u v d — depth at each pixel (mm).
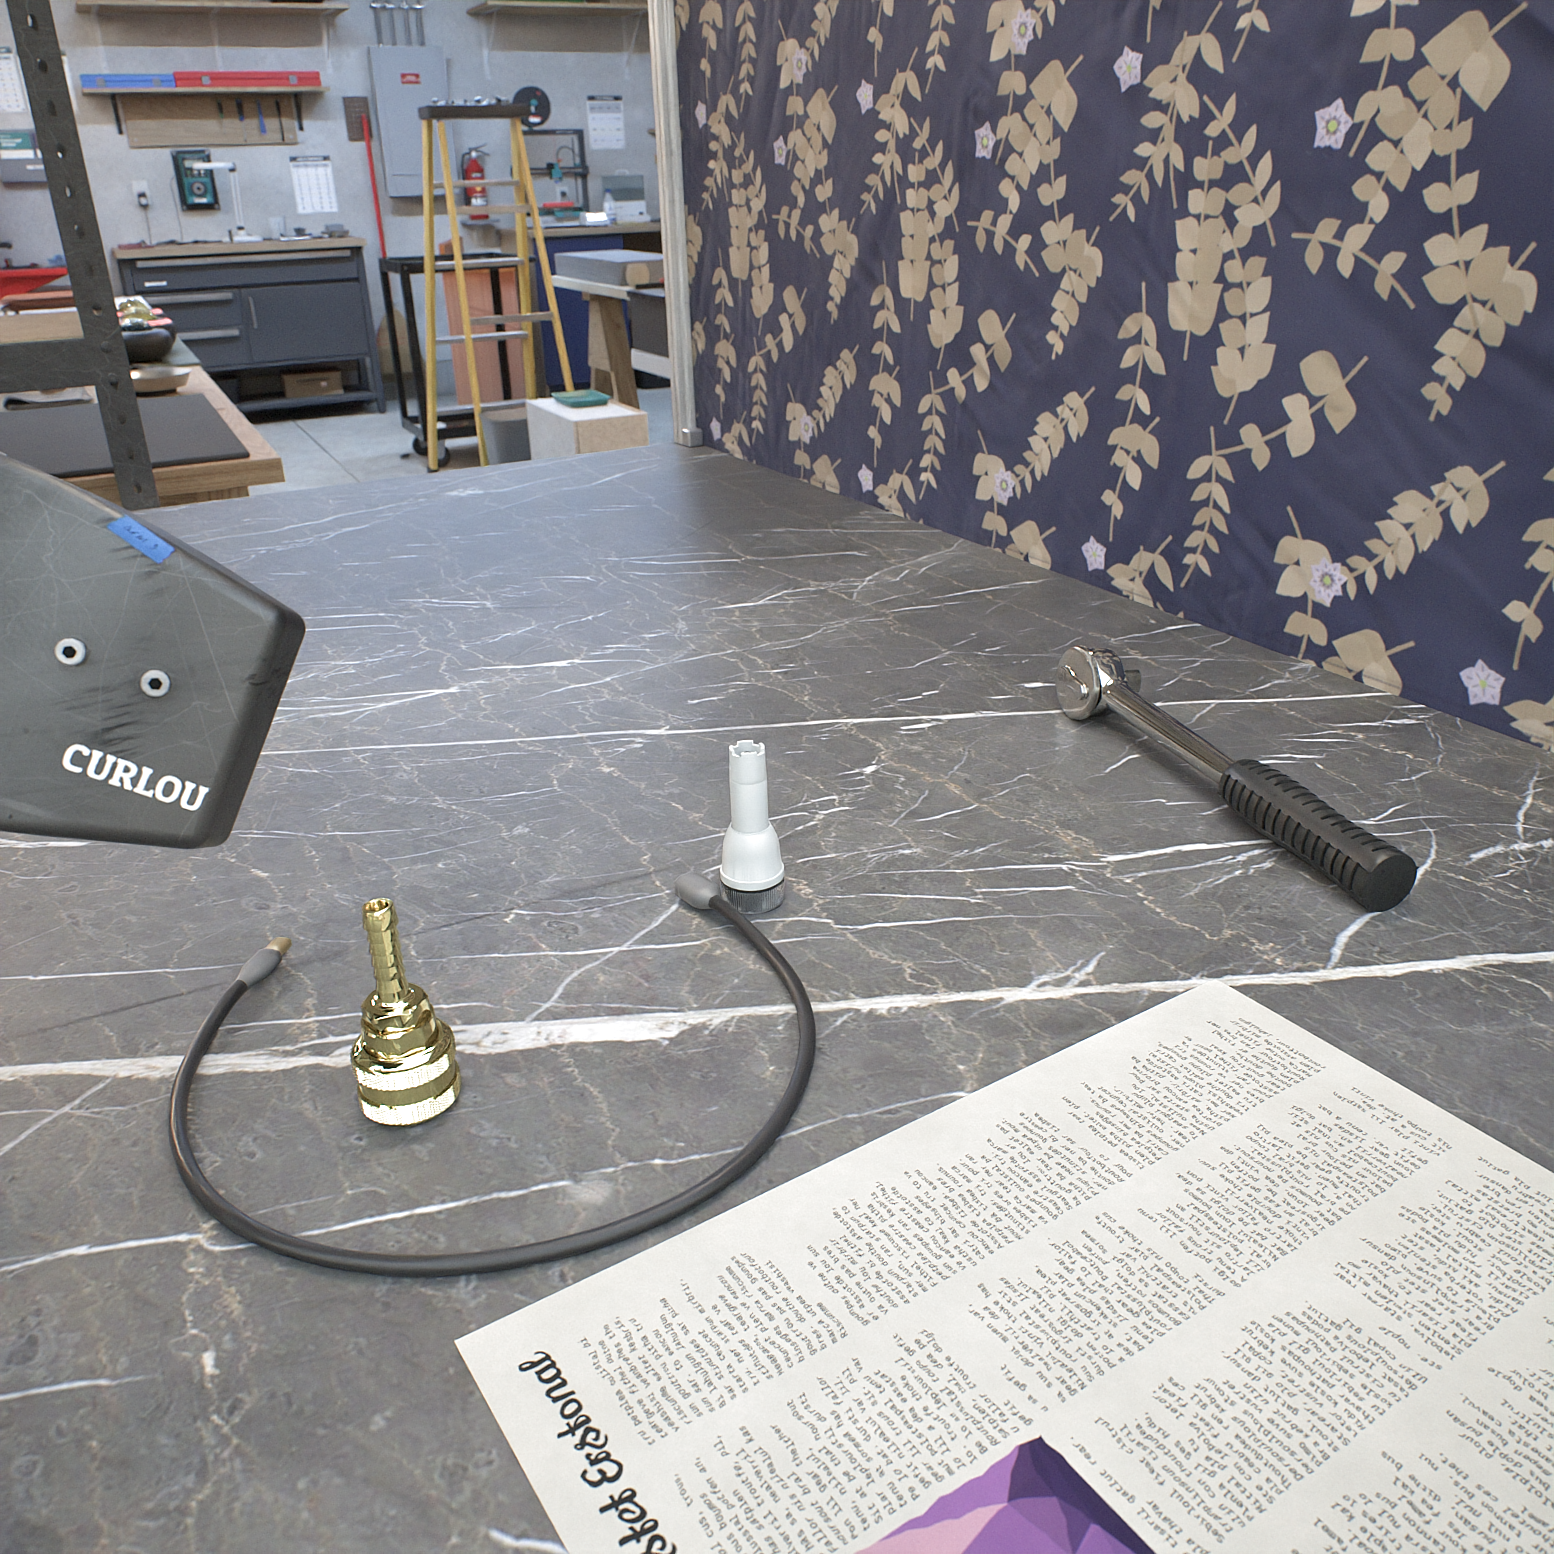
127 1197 404
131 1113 441
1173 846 592
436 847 610
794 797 648
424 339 7656
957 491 1076
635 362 3509
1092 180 867
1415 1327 346
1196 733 649
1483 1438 315
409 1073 421
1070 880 567
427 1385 338
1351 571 757
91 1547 300
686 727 733
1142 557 904
